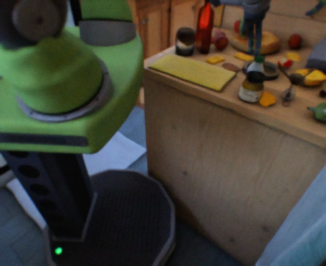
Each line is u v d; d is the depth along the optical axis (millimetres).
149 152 1206
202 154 949
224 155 872
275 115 665
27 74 317
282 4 1050
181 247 1256
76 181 941
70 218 901
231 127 783
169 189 1274
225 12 1225
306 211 524
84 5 636
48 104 360
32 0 251
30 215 1366
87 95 385
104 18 628
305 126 628
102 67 441
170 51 1014
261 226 946
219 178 959
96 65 383
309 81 761
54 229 967
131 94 509
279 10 1068
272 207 852
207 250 1245
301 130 623
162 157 1152
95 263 951
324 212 402
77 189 955
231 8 1196
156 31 2311
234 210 1005
